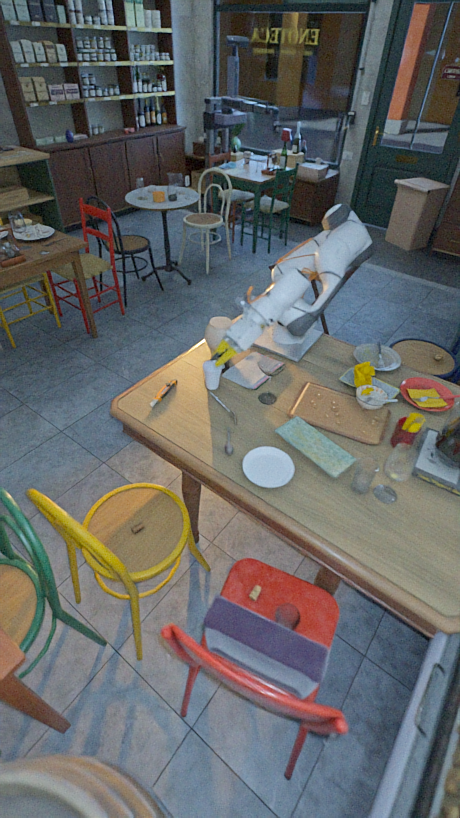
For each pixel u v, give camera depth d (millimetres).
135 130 5201
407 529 1192
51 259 2652
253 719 1459
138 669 1563
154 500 1592
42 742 1395
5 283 2480
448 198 4752
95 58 4431
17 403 2656
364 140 4949
